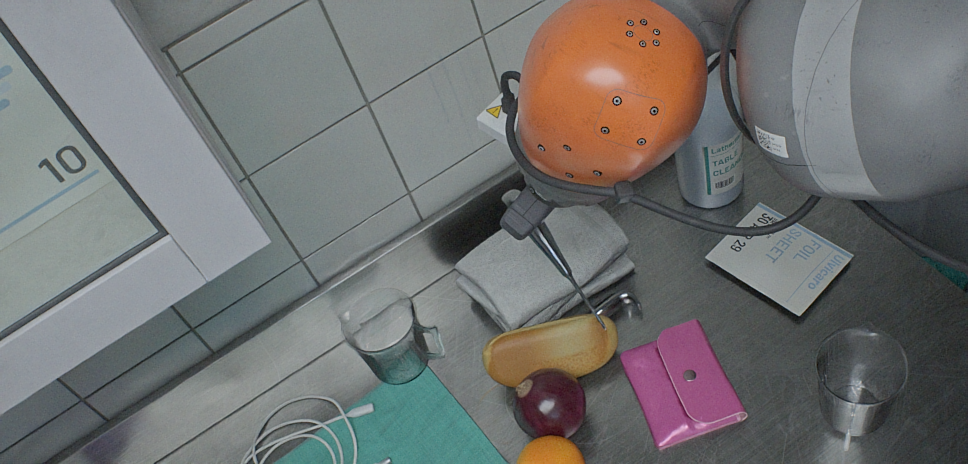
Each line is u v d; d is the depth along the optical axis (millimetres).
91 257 539
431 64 997
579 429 1026
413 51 973
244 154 937
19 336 535
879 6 448
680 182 1172
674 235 1161
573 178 654
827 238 1106
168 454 1128
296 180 995
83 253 534
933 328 1000
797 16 479
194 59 840
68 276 538
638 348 1059
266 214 1001
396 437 1070
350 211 1066
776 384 1004
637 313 1103
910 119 439
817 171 493
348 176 1032
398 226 1125
